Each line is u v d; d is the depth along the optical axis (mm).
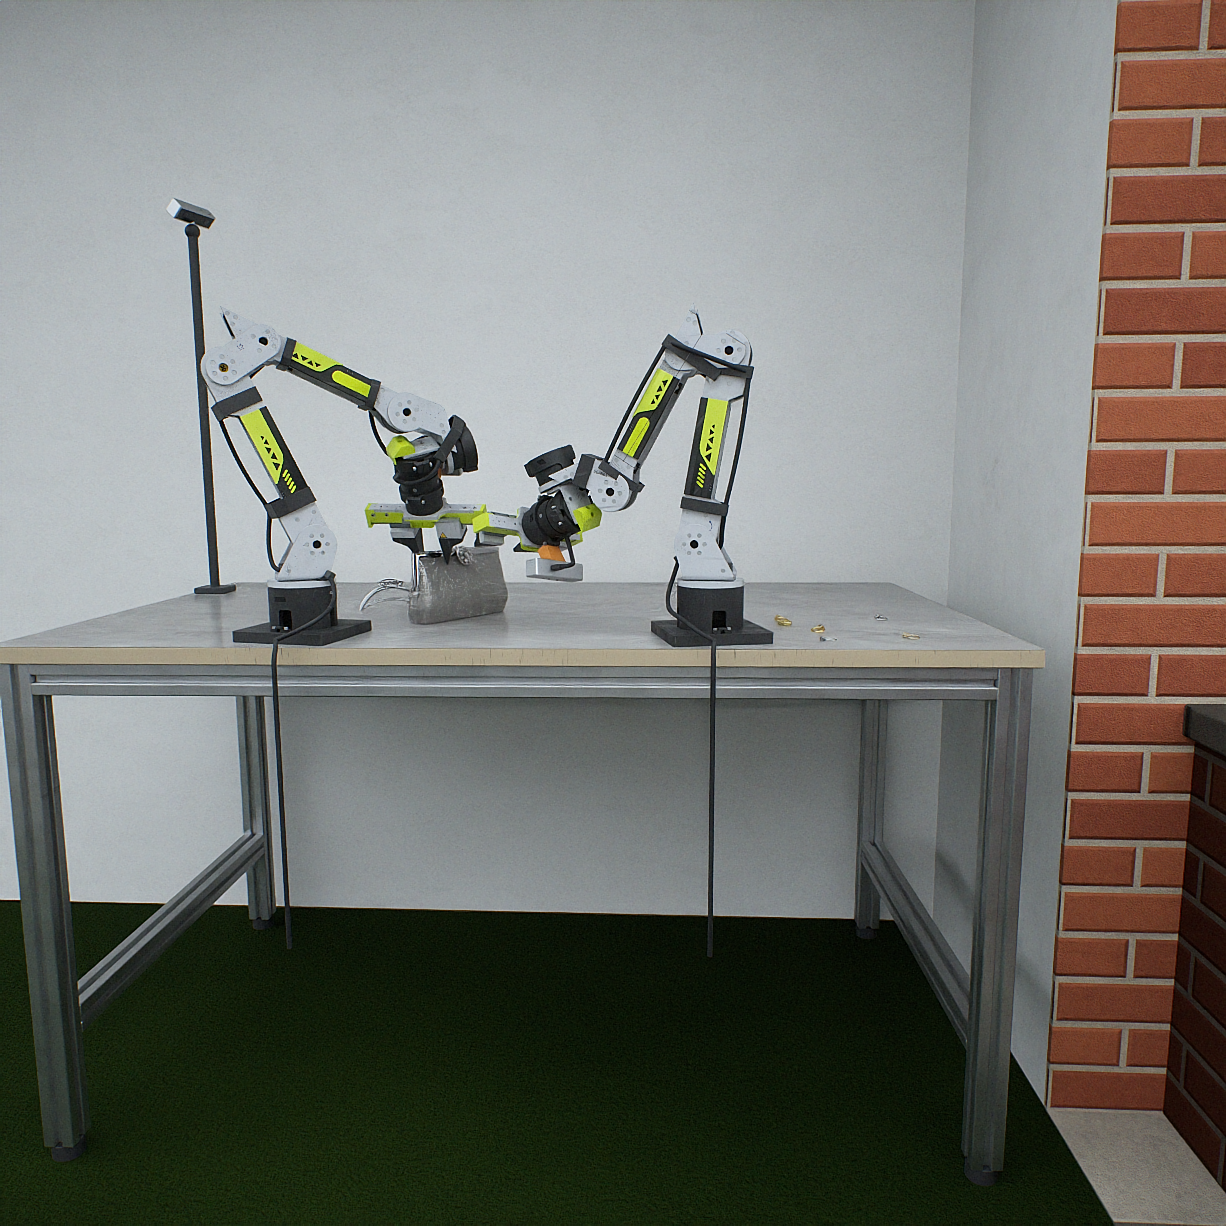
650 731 2163
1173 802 1450
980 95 1876
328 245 2050
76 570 2187
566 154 1996
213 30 2001
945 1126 1502
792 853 2184
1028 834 1614
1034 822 1588
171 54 2013
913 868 2173
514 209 2017
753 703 2140
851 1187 1374
